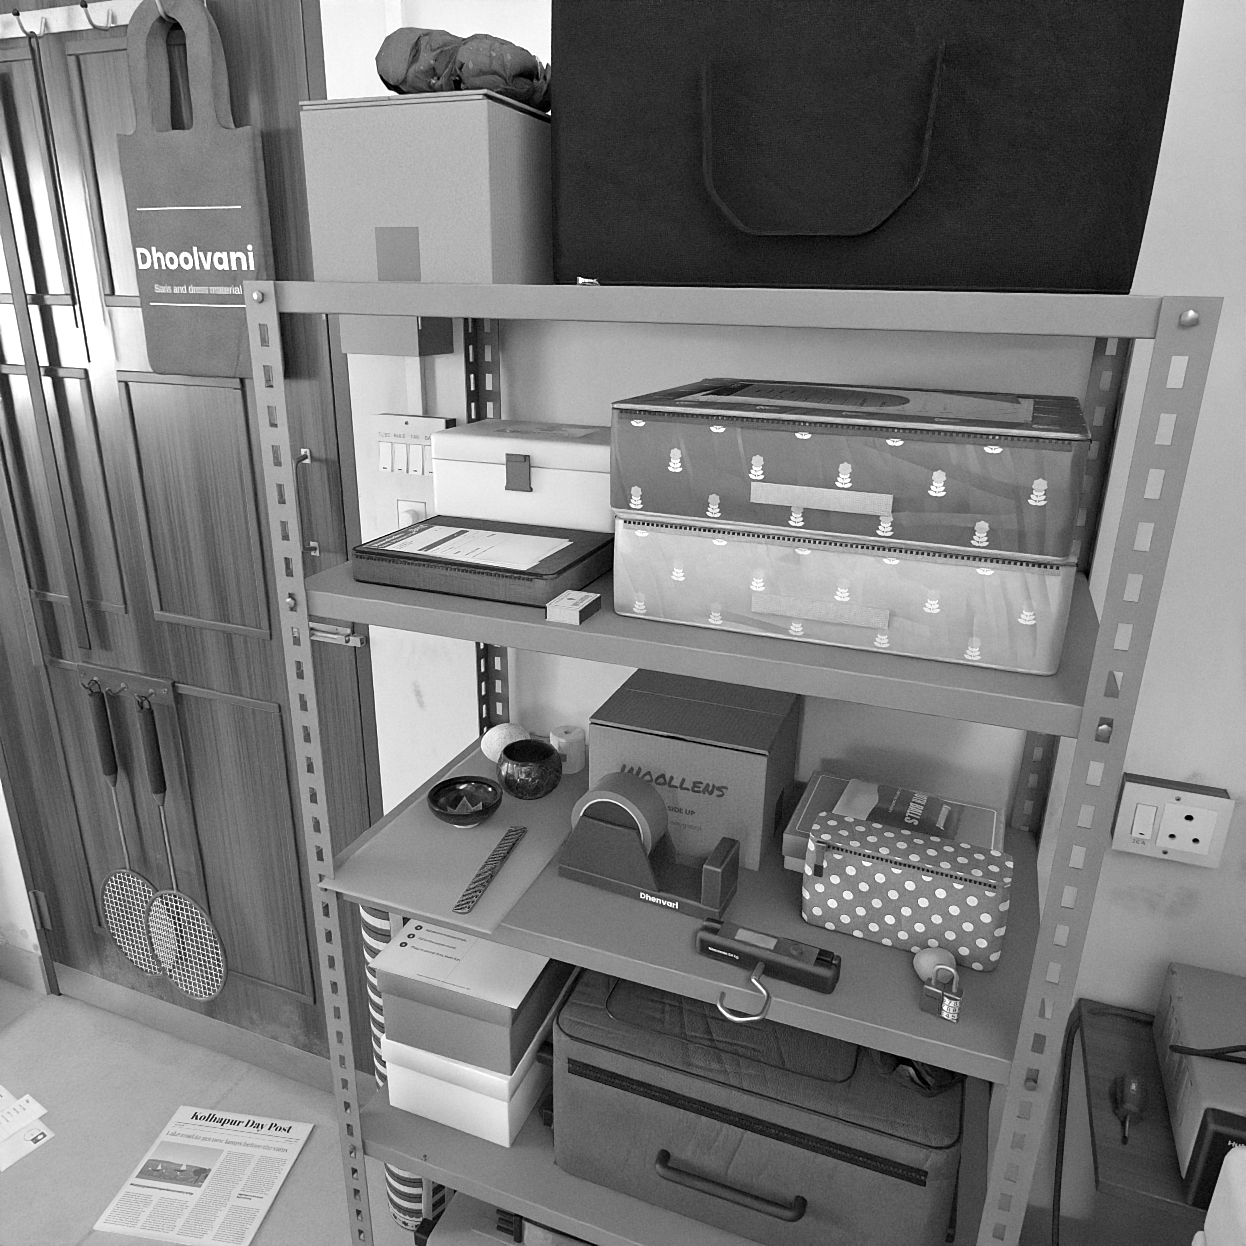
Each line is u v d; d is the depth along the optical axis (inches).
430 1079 47.71
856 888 38.12
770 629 33.19
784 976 36.18
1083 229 27.17
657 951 37.98
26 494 67.39
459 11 45.80
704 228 30.92
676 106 30.08
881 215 28.92
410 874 42.66
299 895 69.60
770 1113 39.89
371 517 56.96
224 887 72.79
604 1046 42.39
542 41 44.83
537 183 35.75
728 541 32.79
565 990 51.57
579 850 41.66
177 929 75.47
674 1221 43.58
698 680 48.69
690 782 43.22
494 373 50.12
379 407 54.38
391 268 34.85
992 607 30.16
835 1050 42.27
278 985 74.05
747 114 29.39
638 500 33.69
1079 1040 50.62
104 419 62.43
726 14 28.79
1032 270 27.94
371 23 47.58
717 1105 40.83
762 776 41.77
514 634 34.77
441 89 33.92
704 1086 40.75
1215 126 36.61
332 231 35.28
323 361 54.80
